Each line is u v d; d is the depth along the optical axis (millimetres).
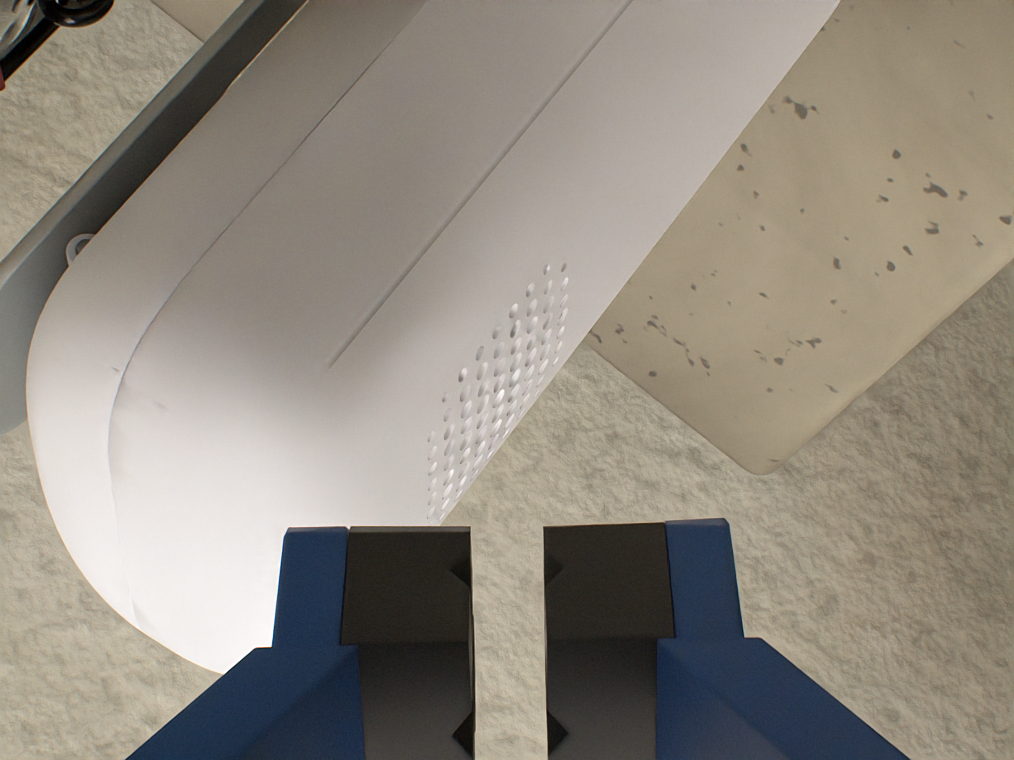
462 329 248
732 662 192
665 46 264
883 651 450
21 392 269
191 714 188
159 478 238
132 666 410
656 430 452
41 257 258
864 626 451
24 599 409
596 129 257
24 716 402
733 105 286
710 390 426
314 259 237
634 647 196
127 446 237
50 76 443
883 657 449
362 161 243
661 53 263
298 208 240
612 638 196
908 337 387
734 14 273
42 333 242
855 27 344
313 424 235
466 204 246
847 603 451
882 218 369
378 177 242
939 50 338
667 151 273
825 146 365
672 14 263
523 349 262
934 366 474
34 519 414
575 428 448
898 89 348
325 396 235
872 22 341
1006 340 480
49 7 300
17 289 257
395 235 241
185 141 250
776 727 185
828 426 463
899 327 385
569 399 450
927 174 357
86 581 413
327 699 193
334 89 247
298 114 246
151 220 240
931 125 349
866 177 365
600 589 201
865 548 456
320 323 236
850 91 354
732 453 436
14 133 437
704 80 273
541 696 428
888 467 463
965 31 333
